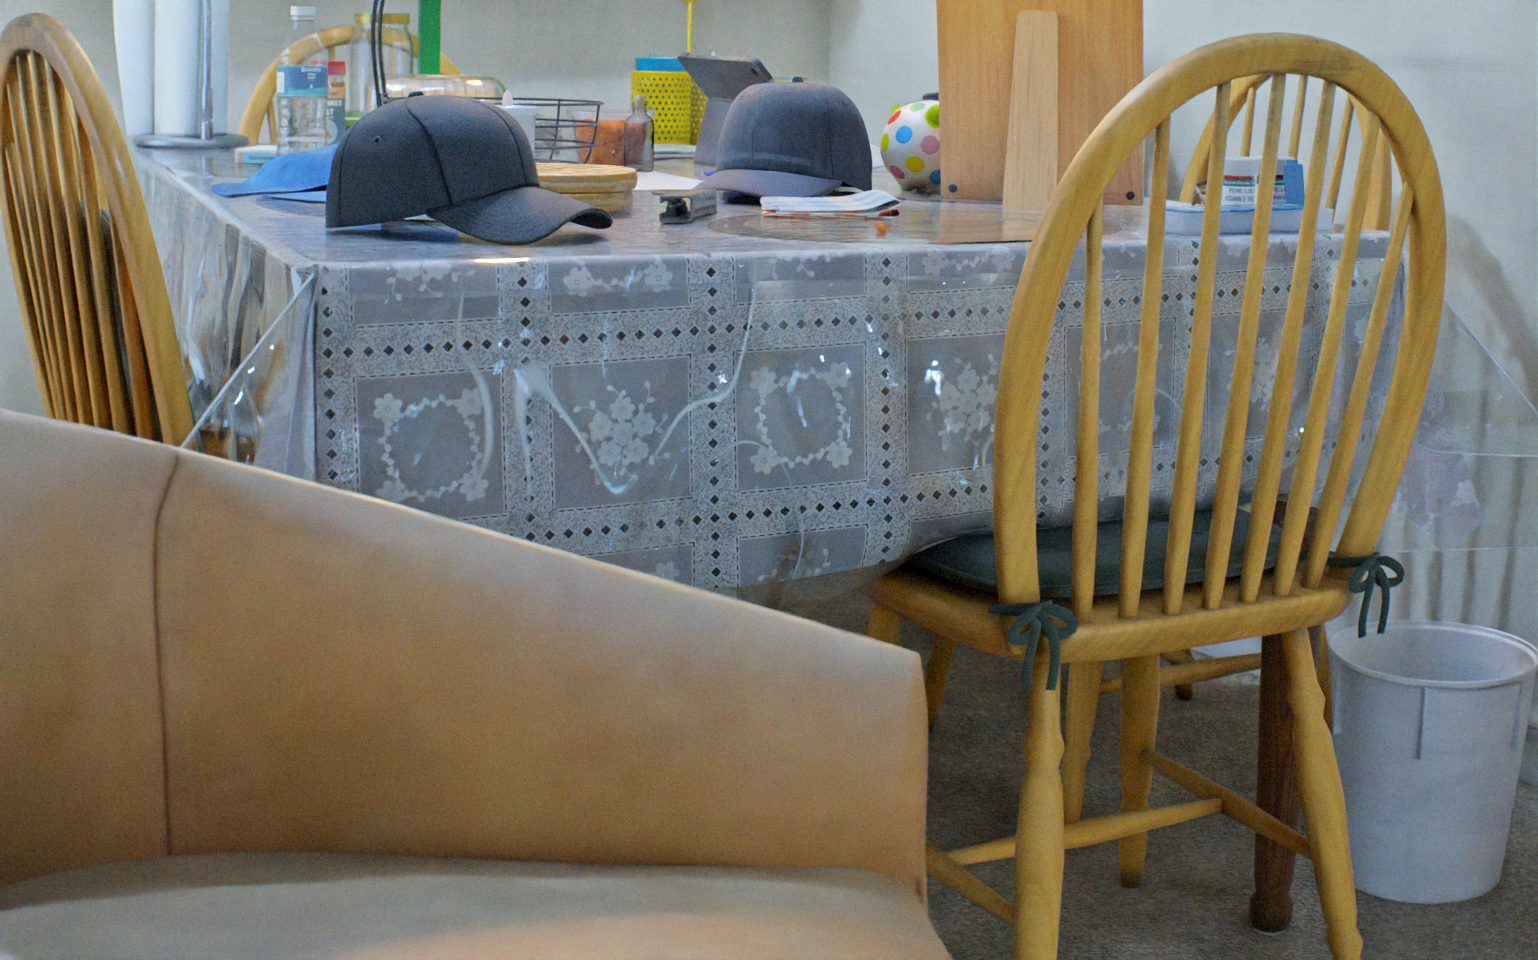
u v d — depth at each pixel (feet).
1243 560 5.657
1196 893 7.001
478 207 5.550
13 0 10.881
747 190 6.945
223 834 3.995
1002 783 8.132
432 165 5.551
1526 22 8.138
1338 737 7.090
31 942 3.260
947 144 7.320
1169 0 10.260
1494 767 6.813
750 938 3.410
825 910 3.688
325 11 11.779
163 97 9.681
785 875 4.015
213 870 3.770
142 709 3.906
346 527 4.080
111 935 3.309
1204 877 7.146
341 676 4.018
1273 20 9.554
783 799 4.103
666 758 4.082
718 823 4.086
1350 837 7.019
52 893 3.557
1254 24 9.678
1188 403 5.411
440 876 3.786
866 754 4.142
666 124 10.573
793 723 4.140
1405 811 6.836
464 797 4.044
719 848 4.091
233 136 9.800
